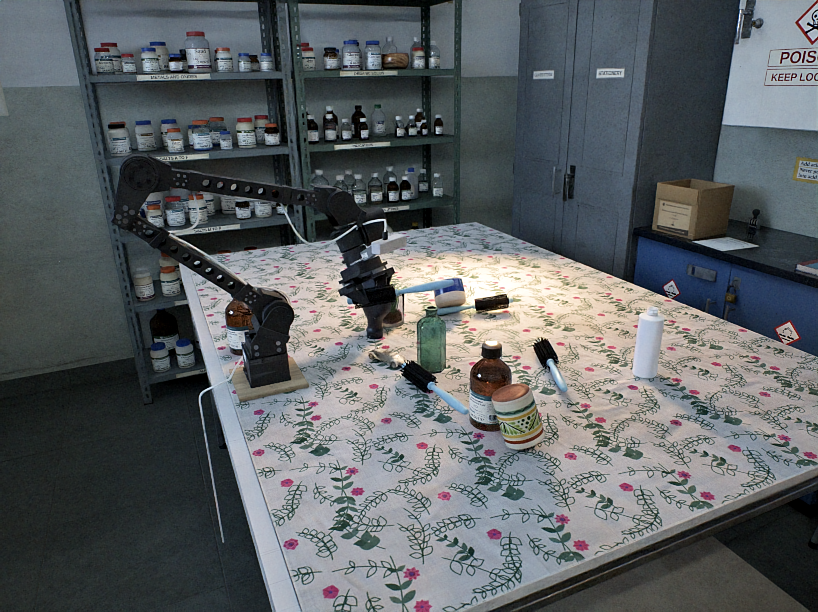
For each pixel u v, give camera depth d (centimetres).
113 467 246.9
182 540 206.5
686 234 234.4
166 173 111.3
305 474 102.4
